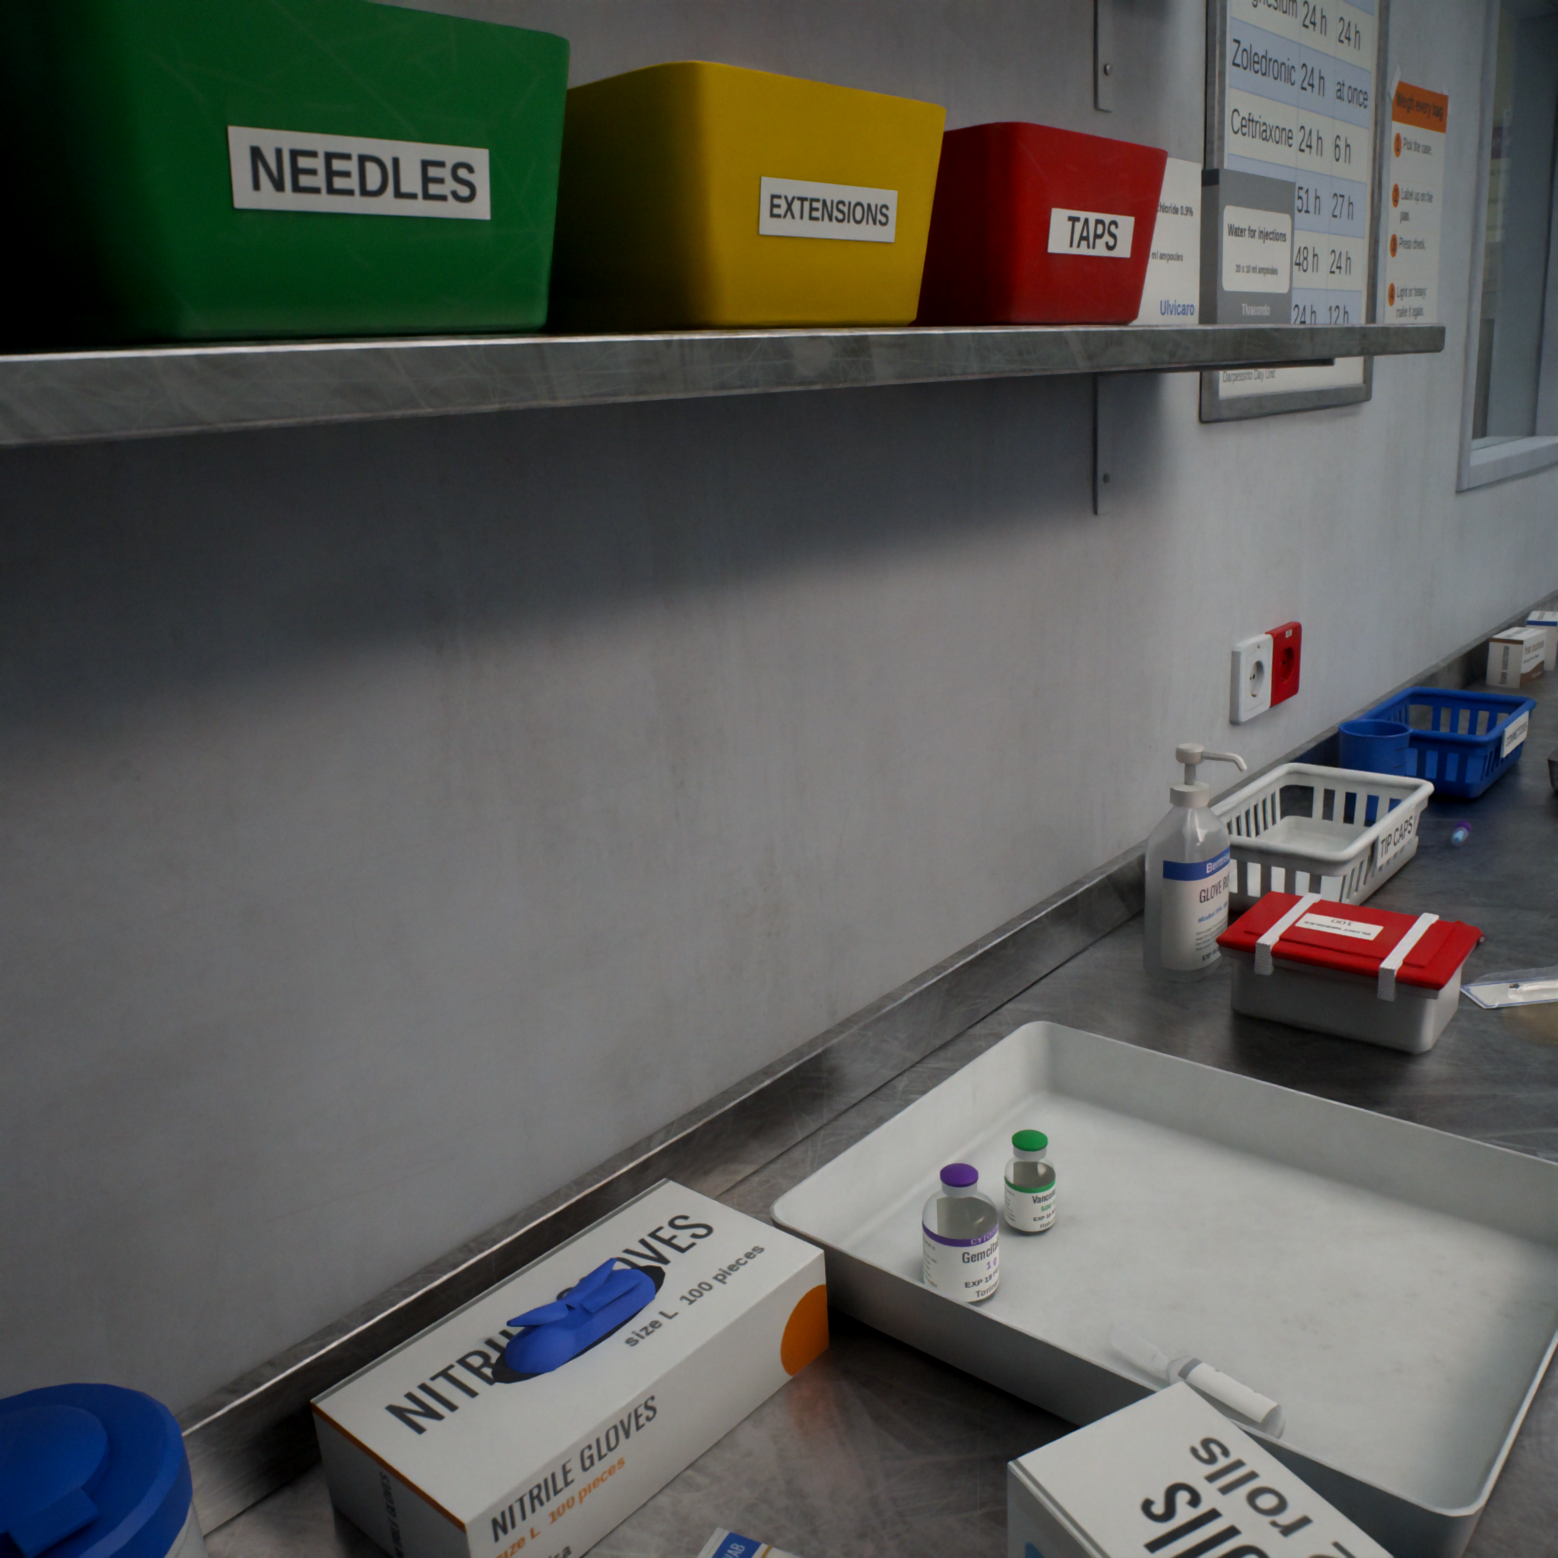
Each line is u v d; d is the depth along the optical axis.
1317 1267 0.776
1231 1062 1.017
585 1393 0.628
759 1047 0.931
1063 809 1.206
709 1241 0.737
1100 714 1.232
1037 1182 0.842
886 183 0.556
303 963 0.655
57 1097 0.573
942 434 0.987
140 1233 0.611
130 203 0.340
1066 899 1.193
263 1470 0.653
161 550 0.574
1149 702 1.304
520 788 0.741
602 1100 0.823
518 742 0.735
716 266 0.499
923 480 0.977
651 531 0.786
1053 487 1.114
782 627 0.885
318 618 0.635
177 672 0.587
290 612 0.623
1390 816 1.288
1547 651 2.155
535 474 0.717
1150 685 1.300
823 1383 0.715
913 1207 0.859
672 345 0.455
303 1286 0.681
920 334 0.556
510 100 0.413
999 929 1.133
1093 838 1.257
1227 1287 0.765
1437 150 1.705
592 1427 0.607
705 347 0.466
